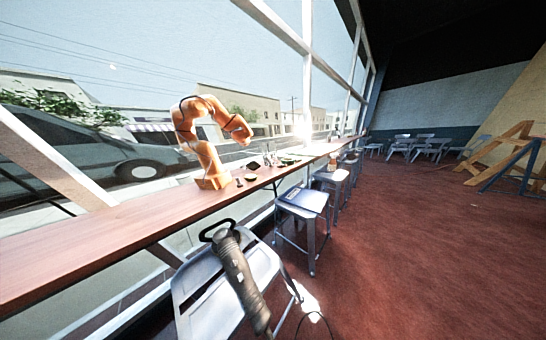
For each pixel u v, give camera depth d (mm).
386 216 1310
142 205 419
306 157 950
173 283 377
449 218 1223
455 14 2460
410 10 2296
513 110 2312
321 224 1267
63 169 359
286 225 1288
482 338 549
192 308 319
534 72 2181
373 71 3422
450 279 759
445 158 3086
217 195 450
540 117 1855
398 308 656
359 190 1872
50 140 2007
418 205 1444
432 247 957
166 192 508
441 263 846
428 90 3255
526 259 833
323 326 615
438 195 1606
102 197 434
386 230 1139
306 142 1517
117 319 592
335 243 1049
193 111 407
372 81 3672
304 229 1219
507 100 2513
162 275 808
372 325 607
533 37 2231
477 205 1373
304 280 808
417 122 3648
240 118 555
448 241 995
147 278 795
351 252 964
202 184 502
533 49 2273
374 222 1242
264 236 1172
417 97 3431
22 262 239
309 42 1024
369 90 3808
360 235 1107
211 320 297
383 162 3132
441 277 772
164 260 635
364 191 1834
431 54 2984
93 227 326
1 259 249
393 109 3857
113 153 2524
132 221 338
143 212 377
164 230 306
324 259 928
